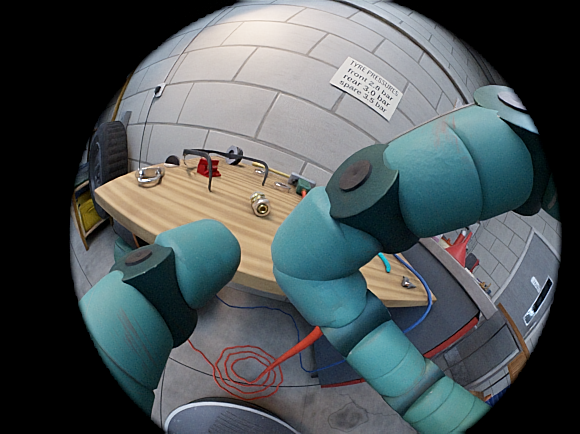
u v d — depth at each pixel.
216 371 0.355
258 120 0.386
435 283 0.272
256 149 0.448
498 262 0.661
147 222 0.070
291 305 0.958
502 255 0.617
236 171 0.325
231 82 0.259
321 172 0.533
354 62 0.257
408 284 0.205
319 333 0.117
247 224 0.157
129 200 0.061
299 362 0.610
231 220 0.147
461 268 0.209
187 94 0.213
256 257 0.122
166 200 0.106
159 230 0.076
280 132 0.428
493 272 0.703
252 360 0.510
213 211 0.143
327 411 0.355
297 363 0.600
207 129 0.353
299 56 0.236
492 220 0.823
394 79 0.295
